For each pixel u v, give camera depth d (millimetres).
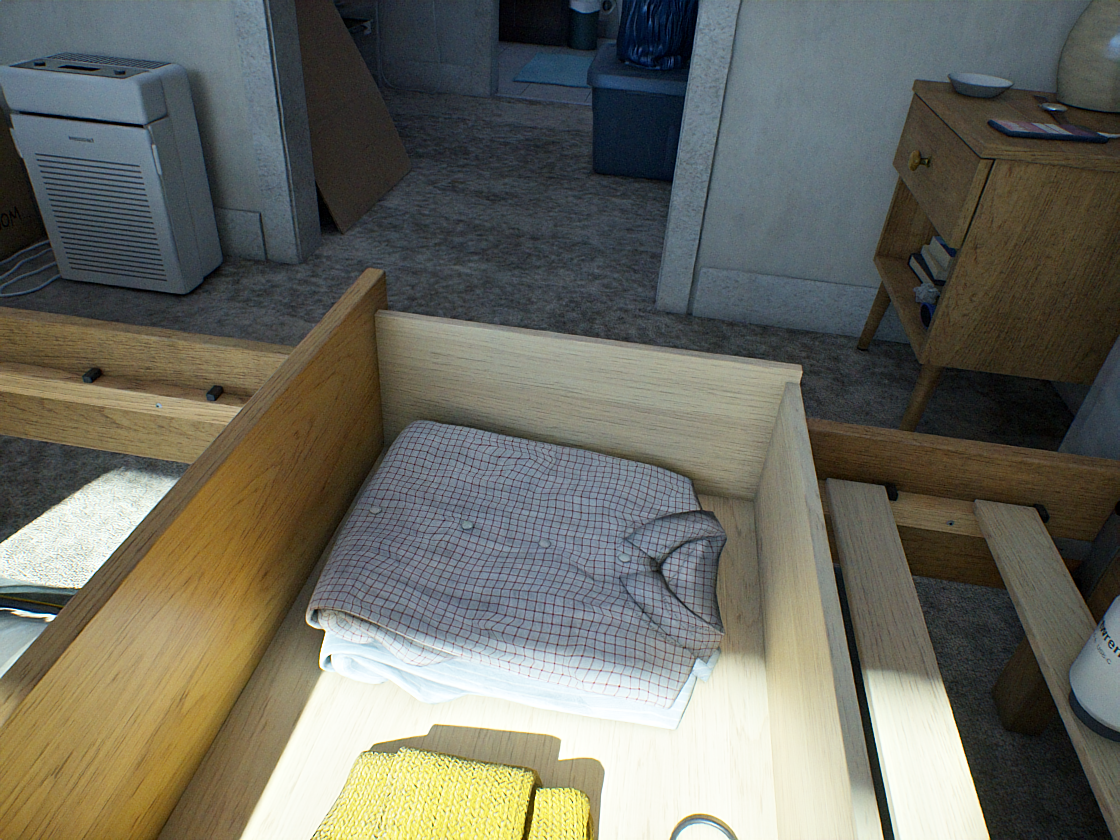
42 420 978
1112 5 1259
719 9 1493
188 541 458
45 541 1129
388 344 730
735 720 562
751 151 1640
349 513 715
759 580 677
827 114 1578
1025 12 1431
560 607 570
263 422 530
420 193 2427
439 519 640
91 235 1705
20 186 1889
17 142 1612
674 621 575
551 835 460
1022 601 696
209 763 511
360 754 511
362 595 544
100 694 397
